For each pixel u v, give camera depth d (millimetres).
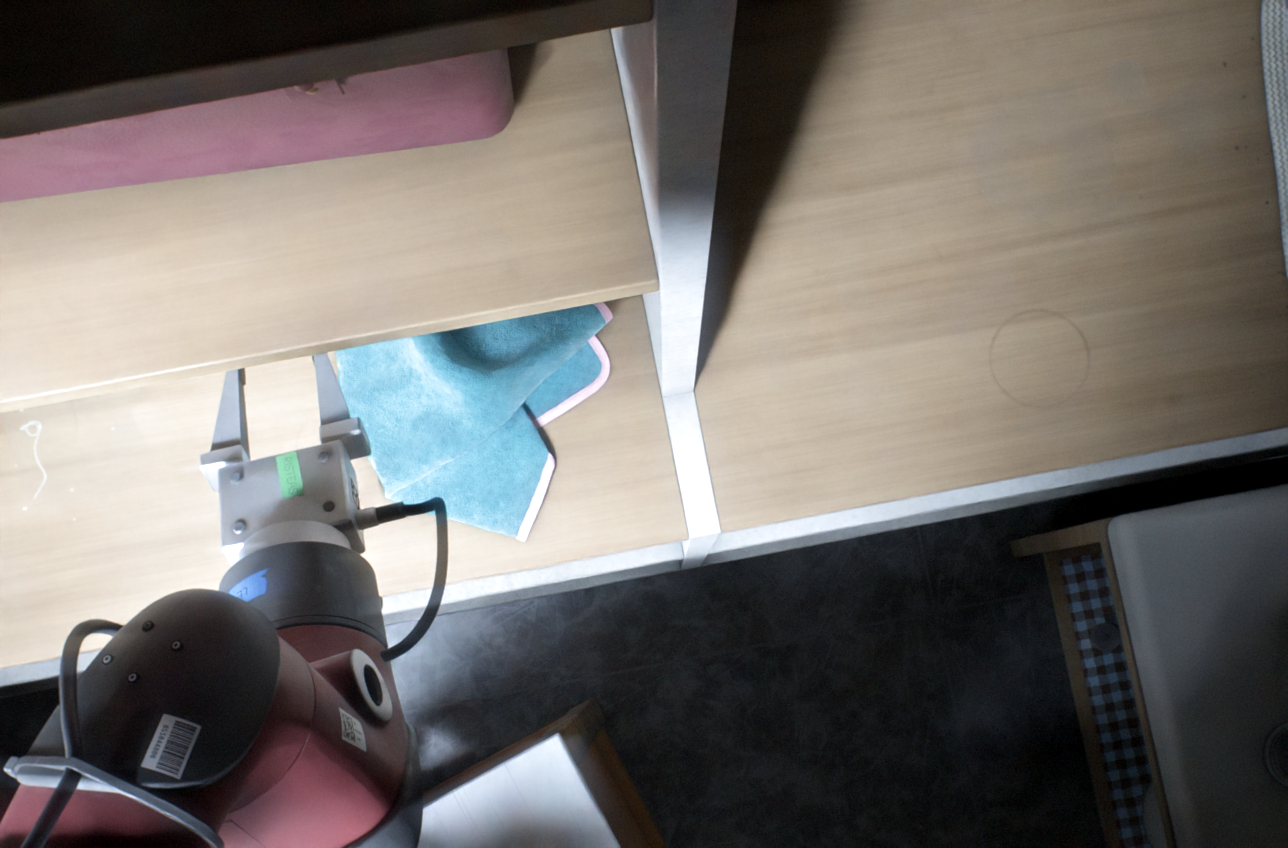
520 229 713
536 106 719
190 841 563
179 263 712
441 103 650
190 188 715
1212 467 1713
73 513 1071
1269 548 1354
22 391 705
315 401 1078
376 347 1078
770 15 1107
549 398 1076
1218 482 1812
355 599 766
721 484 1071
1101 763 1642
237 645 609
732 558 1705
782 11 1107
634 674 1791
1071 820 1771
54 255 712
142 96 389
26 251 712
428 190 715
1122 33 1105
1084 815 1772
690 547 1207
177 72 380
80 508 1071
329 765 652
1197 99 1099
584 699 1788
